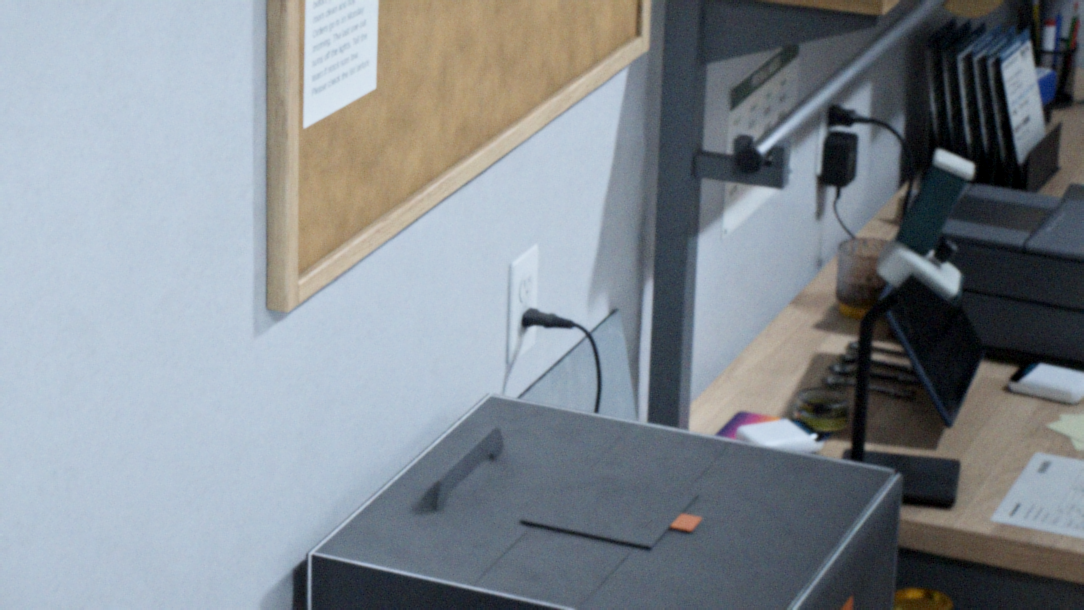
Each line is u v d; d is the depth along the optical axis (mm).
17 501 2409
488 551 2844
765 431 3705
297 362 2832
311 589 2854
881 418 3800
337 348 2906
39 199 2366
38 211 2367
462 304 3168
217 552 2744
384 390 3022
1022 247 3906
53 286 2406
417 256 3043
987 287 3941
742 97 3892
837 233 4391
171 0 2505
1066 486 3609
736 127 3889
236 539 2775
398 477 2998
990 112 4582
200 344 2649
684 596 2756
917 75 4649
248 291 2717
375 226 2890
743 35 3500
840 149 4222
